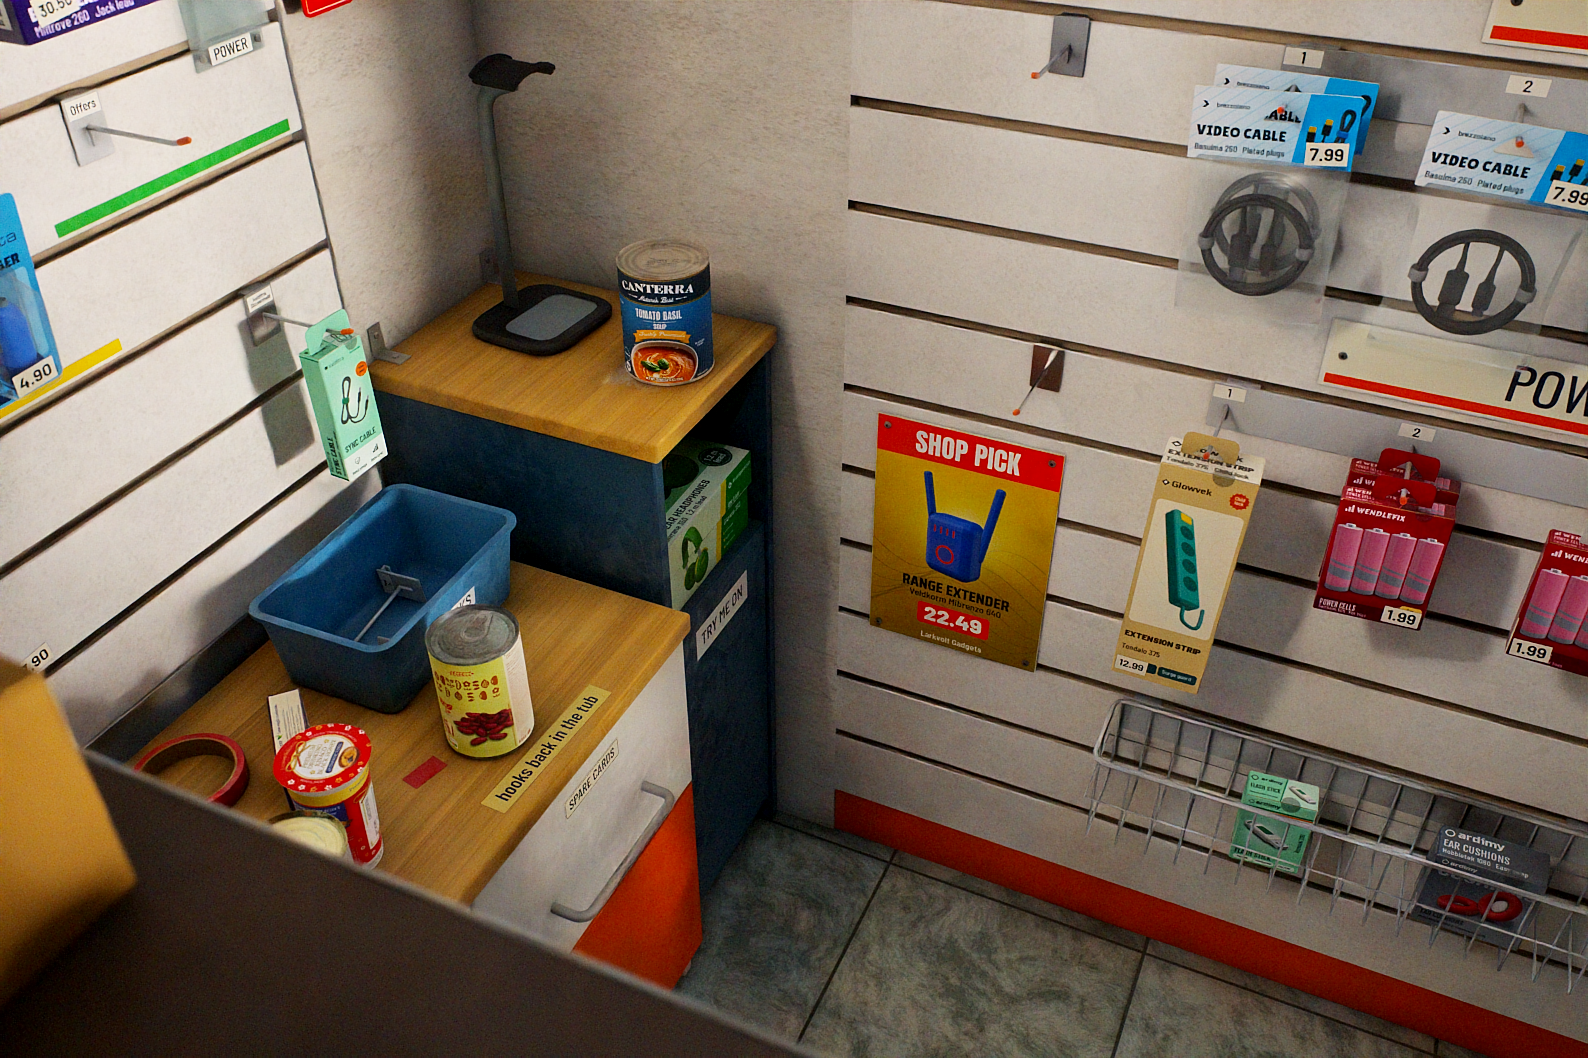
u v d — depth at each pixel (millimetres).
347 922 299
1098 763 1407
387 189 1304
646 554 1303
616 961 1371
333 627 1275
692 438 1491
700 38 1262
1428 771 1369
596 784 1223
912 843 1772
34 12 801
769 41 1235
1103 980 1632
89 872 292
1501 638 1255
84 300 1005
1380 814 1424
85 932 296
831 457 1471
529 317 1393
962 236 1261
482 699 1110
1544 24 972
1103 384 1283
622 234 1424
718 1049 274
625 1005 282
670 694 1326
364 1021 279
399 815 1105
